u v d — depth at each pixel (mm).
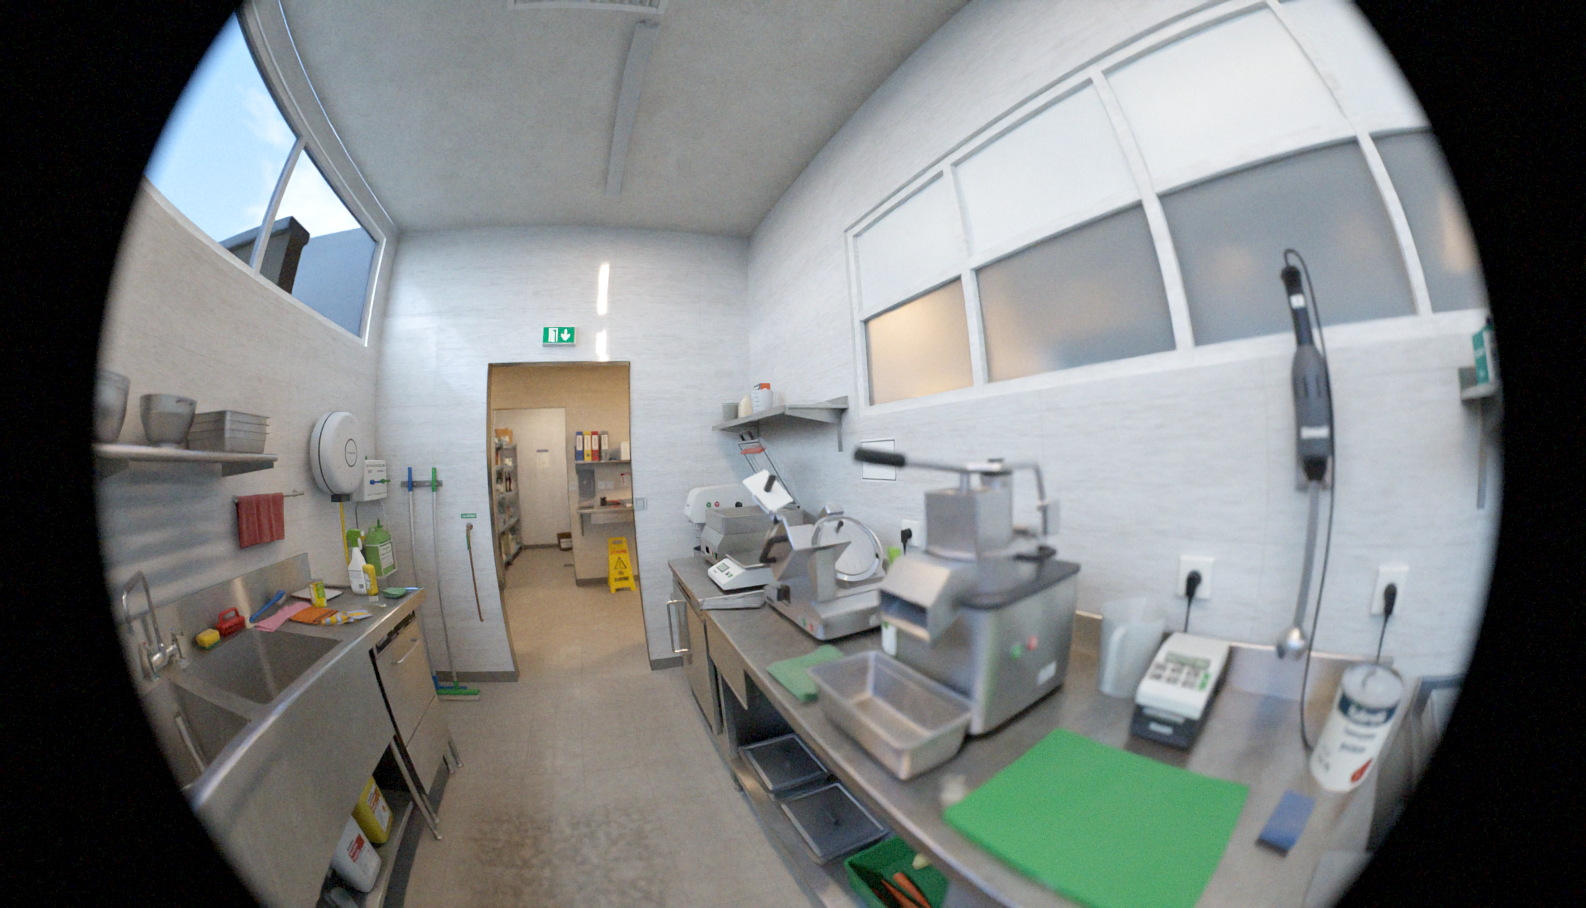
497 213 2137
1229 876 127
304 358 1099
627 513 4450
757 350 2912
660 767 1622
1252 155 414
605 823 1190
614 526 4793
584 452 4419
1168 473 723
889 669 808
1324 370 335
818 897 778
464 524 2182
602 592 4359
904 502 1586
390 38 595
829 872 874
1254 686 438
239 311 568
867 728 619
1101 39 625
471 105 1194
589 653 2824
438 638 2021
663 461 2770
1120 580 822
